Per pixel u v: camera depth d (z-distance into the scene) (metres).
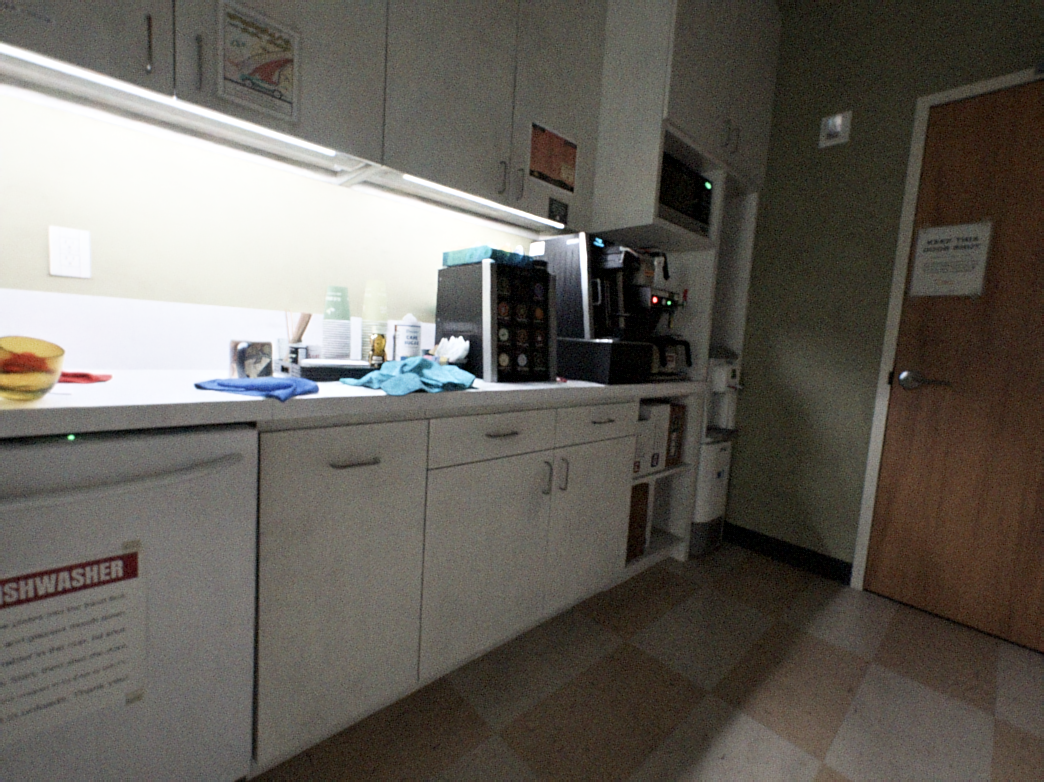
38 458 0.680
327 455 1.004
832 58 2.162
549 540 1.548
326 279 1.557
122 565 0.766
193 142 1.269
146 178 1.216
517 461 1.403
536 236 2.181
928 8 1.912
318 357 1.333
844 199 2.138
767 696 1.422
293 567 0.981
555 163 1.801
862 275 2.094
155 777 0.850
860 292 2.101
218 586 0.871
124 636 0.783
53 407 0.693
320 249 1.533
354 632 1.095
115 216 1.183
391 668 1.177
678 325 2.283
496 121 1.589
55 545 0.707
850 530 2.146
